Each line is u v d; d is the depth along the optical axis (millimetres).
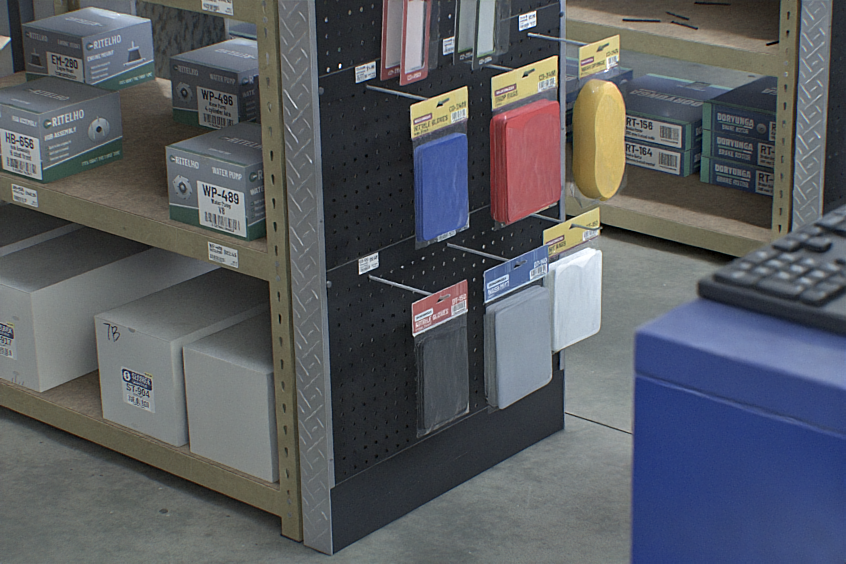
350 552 3375
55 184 3609
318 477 3327
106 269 3857
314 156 3124
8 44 4773
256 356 3433
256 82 3767
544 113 3261
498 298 3560
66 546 3416
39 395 3789
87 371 3877
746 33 4476
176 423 3555
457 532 3431
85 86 3726
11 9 4374
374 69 3181
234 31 5808
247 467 3464
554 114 3282
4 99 3658
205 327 3558
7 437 3814
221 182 3313
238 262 3312
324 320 3222
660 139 4898
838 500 1490
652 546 1618
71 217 3564
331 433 3294
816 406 1479
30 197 3623
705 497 1569
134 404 3617
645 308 4336
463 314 3494
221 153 3336
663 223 4619
